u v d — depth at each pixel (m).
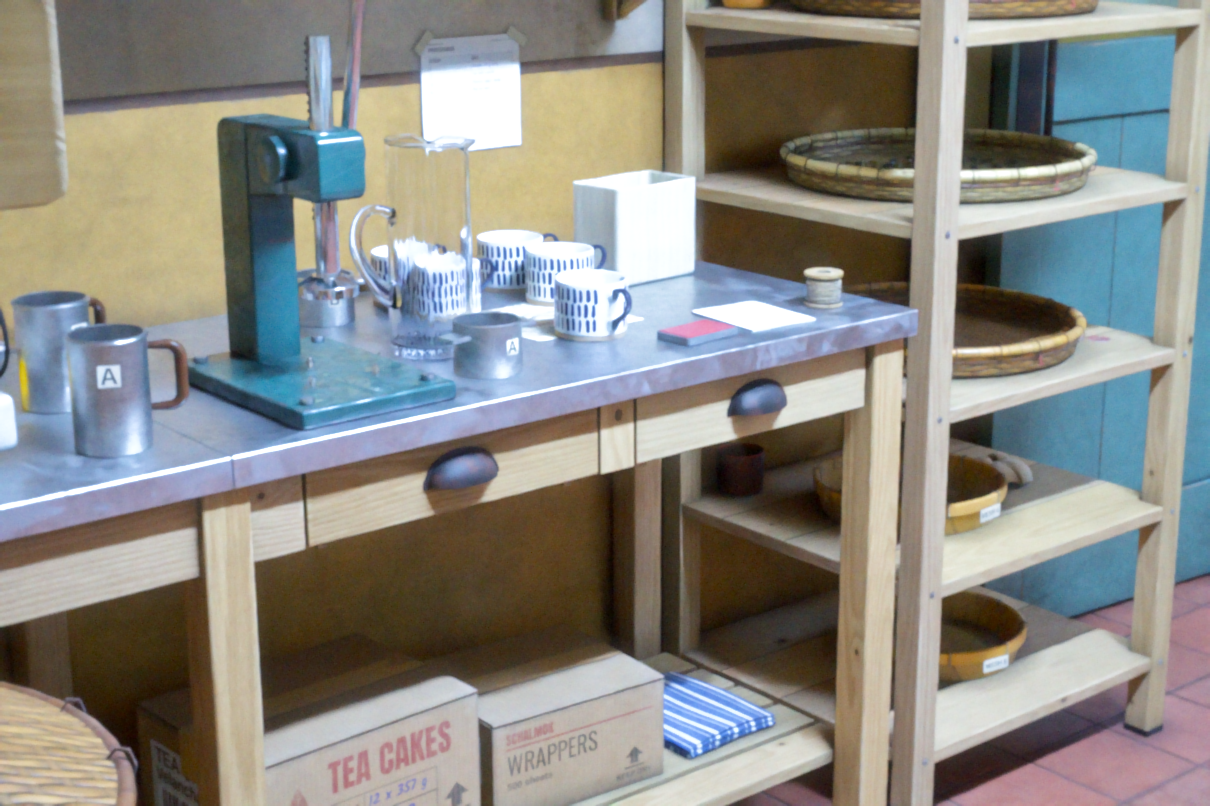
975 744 2.914
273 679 2.494
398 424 2.089
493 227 2.843
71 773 0.827
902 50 3.319
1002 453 3.242
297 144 2.090
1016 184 2.787
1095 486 3.210
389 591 2.859
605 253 2.683
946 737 2.894
